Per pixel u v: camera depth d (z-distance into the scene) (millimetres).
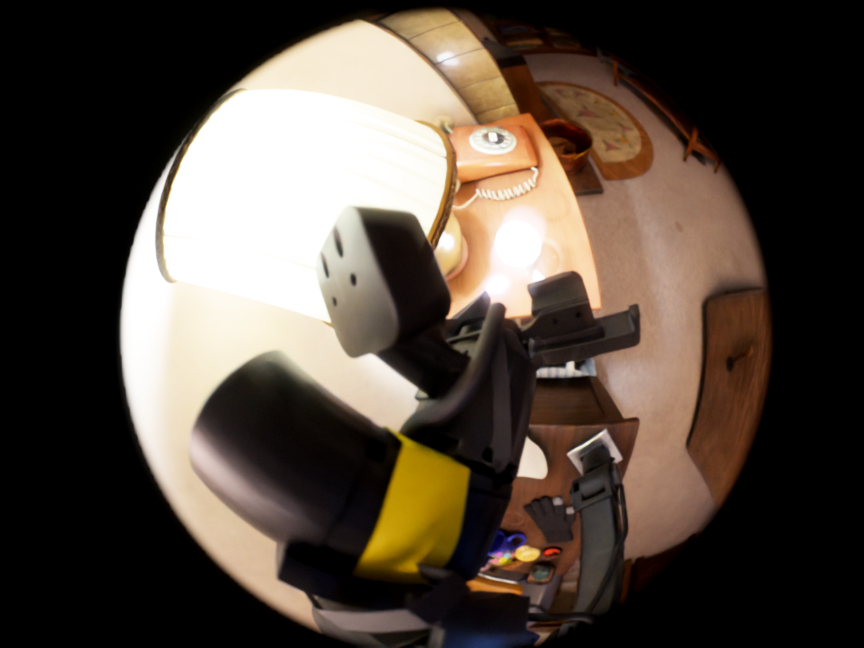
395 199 113
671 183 342
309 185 76
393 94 198
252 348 205
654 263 527
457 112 274
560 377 613
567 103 508
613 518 108
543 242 285
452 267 309
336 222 52
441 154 124
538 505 325
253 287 99
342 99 61
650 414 556
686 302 443
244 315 195
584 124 517
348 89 149
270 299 127
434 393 79
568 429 312
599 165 565
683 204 336
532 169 264
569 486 302
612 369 675
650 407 560
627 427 249
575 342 87
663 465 456
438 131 124
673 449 438
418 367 76
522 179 286
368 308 55
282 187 65
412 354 75
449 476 51
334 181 82
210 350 141
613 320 75
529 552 314
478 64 144
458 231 269
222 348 160
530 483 349
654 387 555
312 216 88
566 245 266
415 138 105
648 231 515
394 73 137
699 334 401
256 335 212
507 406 70
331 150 71
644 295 576
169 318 73
